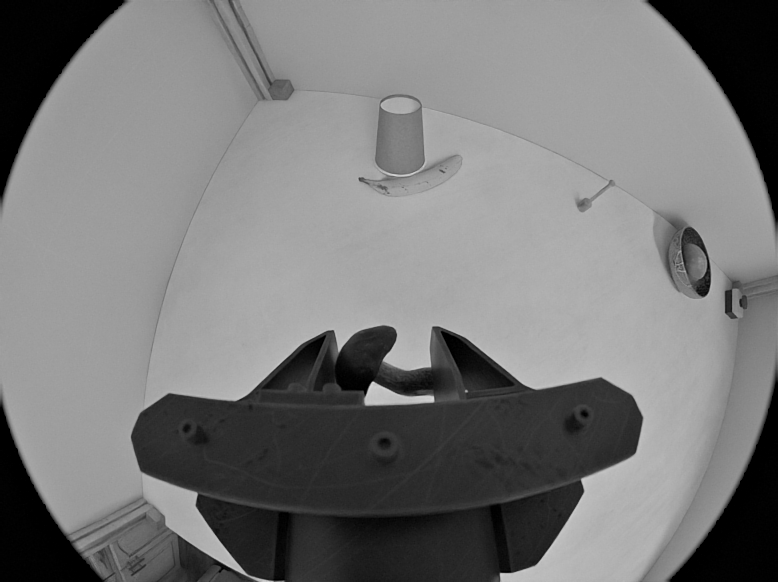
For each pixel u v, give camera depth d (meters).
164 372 0.428
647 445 0.369
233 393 0.420
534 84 0.321
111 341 0.326
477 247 0.433
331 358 0.109
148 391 0.425
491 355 0.412
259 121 0.486
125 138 0.241
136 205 0.317
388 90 0.451
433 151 0.458
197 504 0.055
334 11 0.277
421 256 0.435
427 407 0.050
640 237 0.424
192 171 0.415
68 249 0.208
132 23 0.120
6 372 0.097
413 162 0.414
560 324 0.413
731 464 0.230
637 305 0.408
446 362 0.092
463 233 0.437
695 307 0.397
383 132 0.370
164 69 0.236
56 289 0.197
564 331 0.411
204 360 0.428
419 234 0.439
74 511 0.167
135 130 0.252
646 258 0.418
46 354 0.183
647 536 0.323
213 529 0.051
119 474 0.329
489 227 0.437
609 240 0.426
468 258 0.432
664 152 0.281
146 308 0.404
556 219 0.434
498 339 0.415
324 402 0.055
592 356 0.403
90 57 0.099
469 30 0.267
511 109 0.397
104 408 0.310
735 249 0.302
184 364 0.429
